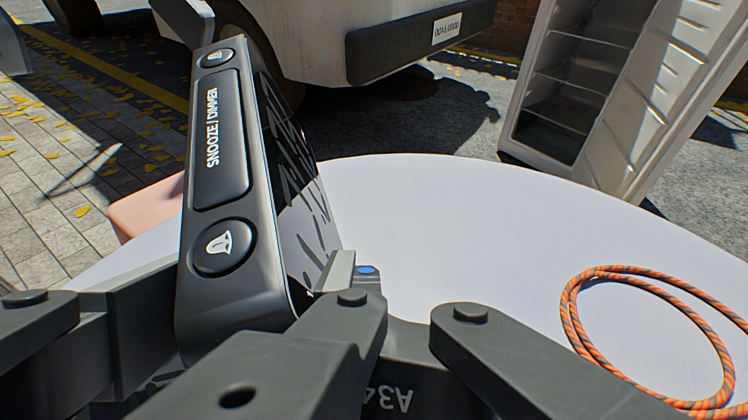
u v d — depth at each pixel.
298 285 0.078
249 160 0.098
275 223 0.082
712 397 0.210
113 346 0.060
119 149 1.675
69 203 1.348
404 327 0.054
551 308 0.262
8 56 0.106
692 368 0.228
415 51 1.637
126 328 0.062
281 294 0.068
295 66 1.463
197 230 0.082
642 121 0.951
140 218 0.642
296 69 1.470
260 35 1.513
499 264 0.295
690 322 0.256
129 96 2.177
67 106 2.041
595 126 1.275
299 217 0.107
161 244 0.303
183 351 0.066
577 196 0.376
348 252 0.090
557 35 1.408
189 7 0.151
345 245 0.308
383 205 0.354
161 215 0.652
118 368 0.060
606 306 0.265
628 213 0.355
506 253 0.306
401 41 1.502
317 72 1.437
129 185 1.450
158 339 0.071
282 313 0.067
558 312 0.259
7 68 0.108
